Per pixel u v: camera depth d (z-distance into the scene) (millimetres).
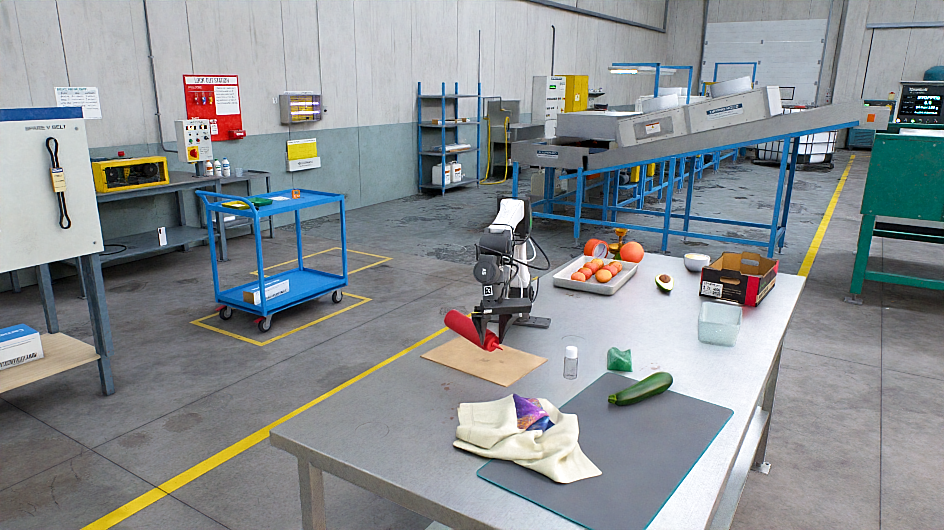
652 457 1323
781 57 17112
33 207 2853
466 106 10134
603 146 7369
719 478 1259
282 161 7134
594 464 1296
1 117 2694
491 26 10387
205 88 6164
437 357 1784
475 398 1565
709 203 8892
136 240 5525
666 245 6081
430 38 9066
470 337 1677
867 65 16162
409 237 6805
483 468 1279
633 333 1980
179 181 5394
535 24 11648
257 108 6734
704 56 18133
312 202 4352
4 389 2943
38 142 2829
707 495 1207
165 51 5780
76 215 3015
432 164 9596
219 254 5866
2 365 3121
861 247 4802
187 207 6218
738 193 9719
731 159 14008
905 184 4564
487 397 1571
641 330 2004
